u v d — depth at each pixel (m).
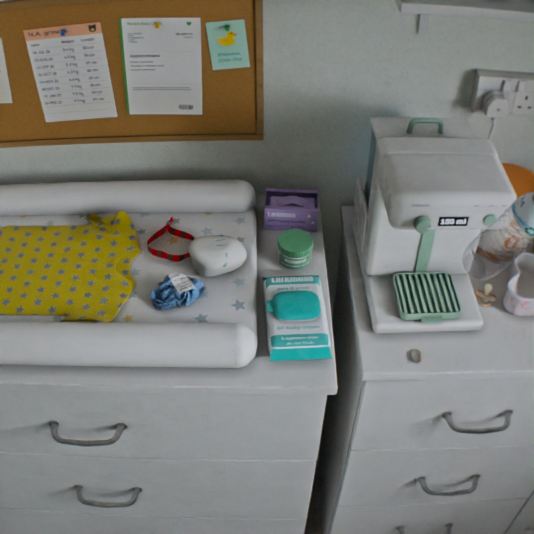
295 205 1.407
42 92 1.358
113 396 1.234
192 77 1.319
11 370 1.225
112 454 1.380
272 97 1.356
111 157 1.486
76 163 1.501
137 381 1.193
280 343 1.182
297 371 1.186
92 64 1.308
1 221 1.458
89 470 1.434
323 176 1.487
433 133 1.216
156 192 1.424
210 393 1.189
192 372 1.199
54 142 1.442
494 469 1.459
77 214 1.455
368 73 1.299
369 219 1.259
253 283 1.292
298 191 1.421
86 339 1.171
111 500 1.528
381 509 1.606
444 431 1.353
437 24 1.207
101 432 1.323
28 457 1.415
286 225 1.415
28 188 1.456
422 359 1.221
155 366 1.183
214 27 1.238
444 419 1.322
